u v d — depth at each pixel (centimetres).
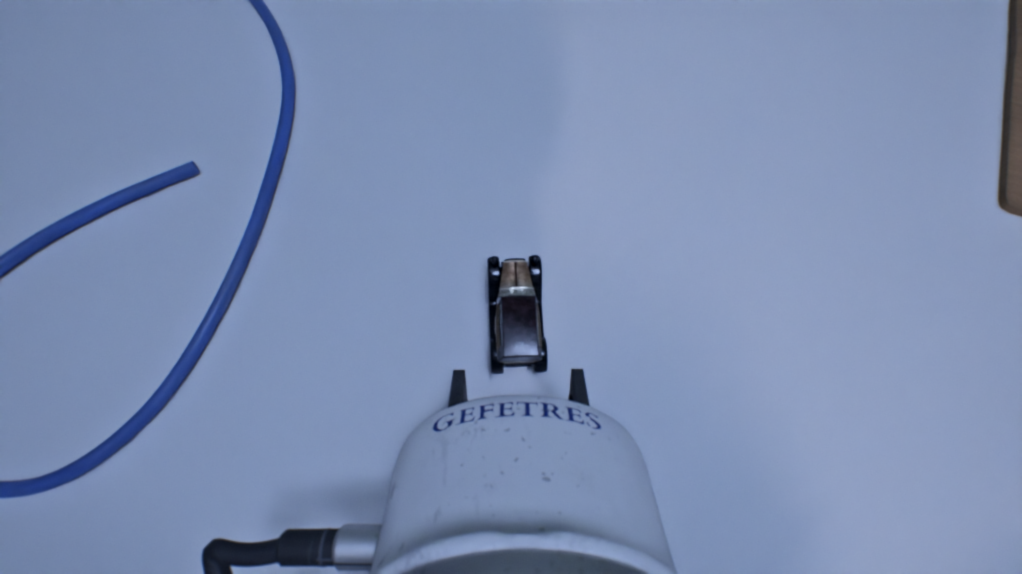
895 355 23.1
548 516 11.3
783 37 28.8
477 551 9.5
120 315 22.9
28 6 28.3
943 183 26.0
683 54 28.3
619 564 9.5
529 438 13.1
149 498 20.5
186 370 21.7
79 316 22.8
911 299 24.0
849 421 22.1
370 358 22.5
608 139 26.4
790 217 25.2
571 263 24.2
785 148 26.5
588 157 26.0
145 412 21.0
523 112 26.8
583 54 28.1
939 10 29.8
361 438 21.4
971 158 26.6
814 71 28.1
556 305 23.5
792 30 29.0
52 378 21.9
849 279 24.2
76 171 25.1
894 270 24.4
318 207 24.8
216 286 23.4
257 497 20.6
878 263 24.5
